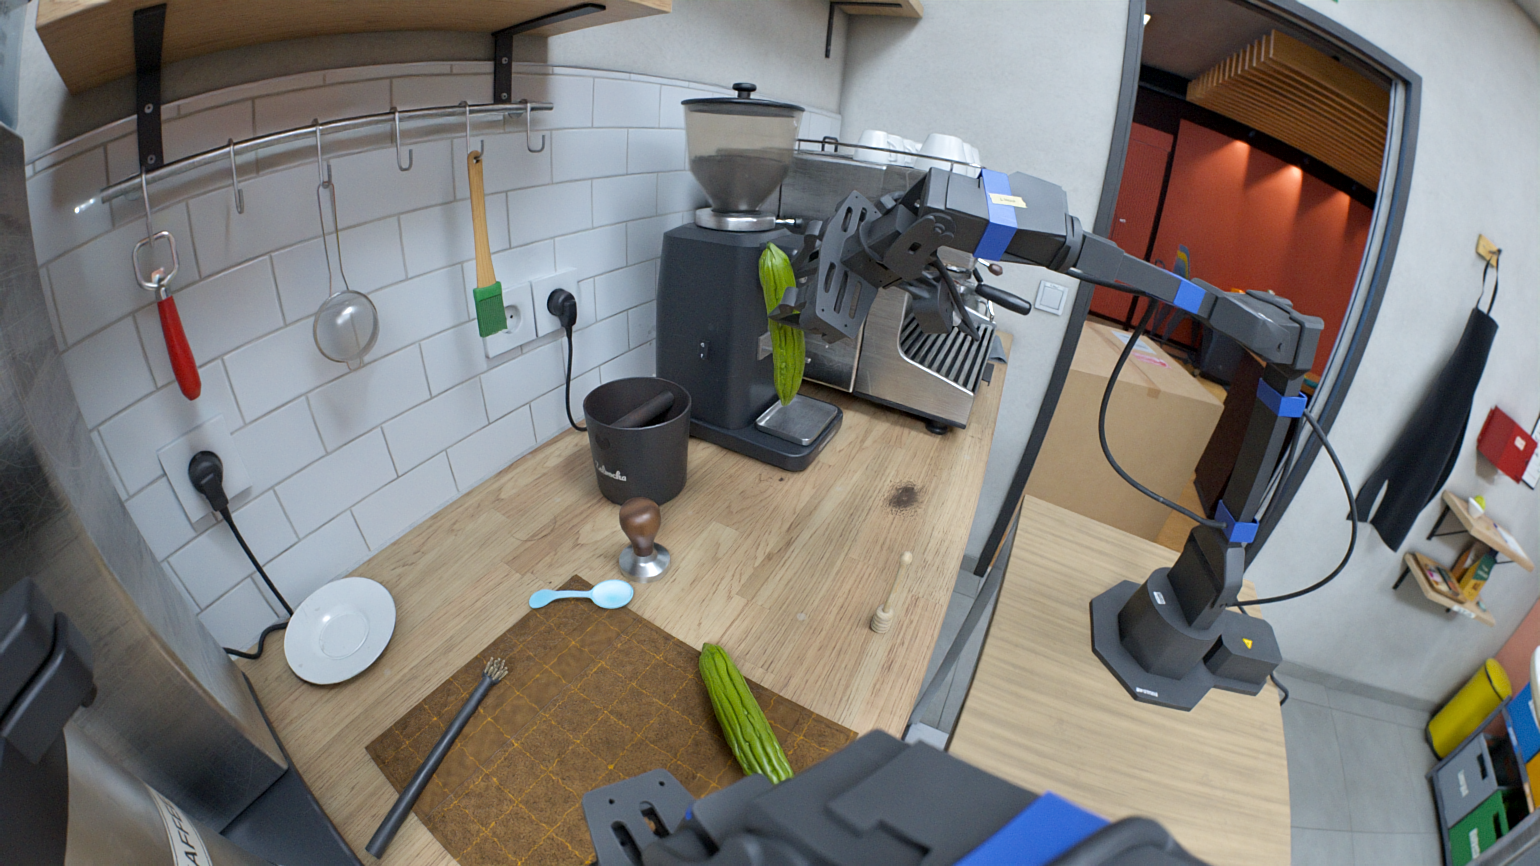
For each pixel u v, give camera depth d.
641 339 0.892
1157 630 0.460
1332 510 1.015
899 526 0.653
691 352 0.726
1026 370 1.415
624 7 0.390
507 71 0.457
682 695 0.423
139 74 0.113
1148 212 4.060
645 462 0.599
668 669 0.446
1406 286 0.653
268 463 0.361
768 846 0.084
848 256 0.410
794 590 0.550
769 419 0.786
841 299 0.434
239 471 0.324
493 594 0.495
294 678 0.342
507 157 0.519
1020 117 1.102
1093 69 0.943
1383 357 0.774
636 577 0.533
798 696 0.437
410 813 0.278
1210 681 0.445
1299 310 3.509
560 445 0.744
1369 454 0.885
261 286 0.311
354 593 0.438
